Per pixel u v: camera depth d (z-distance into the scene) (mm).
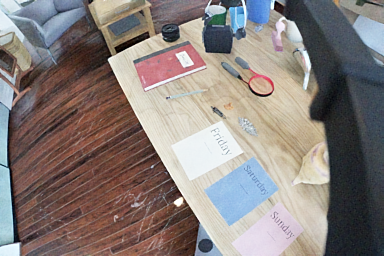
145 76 657
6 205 1132
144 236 1127
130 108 1566
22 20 1447
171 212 1189
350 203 70
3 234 1008
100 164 1367
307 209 441
